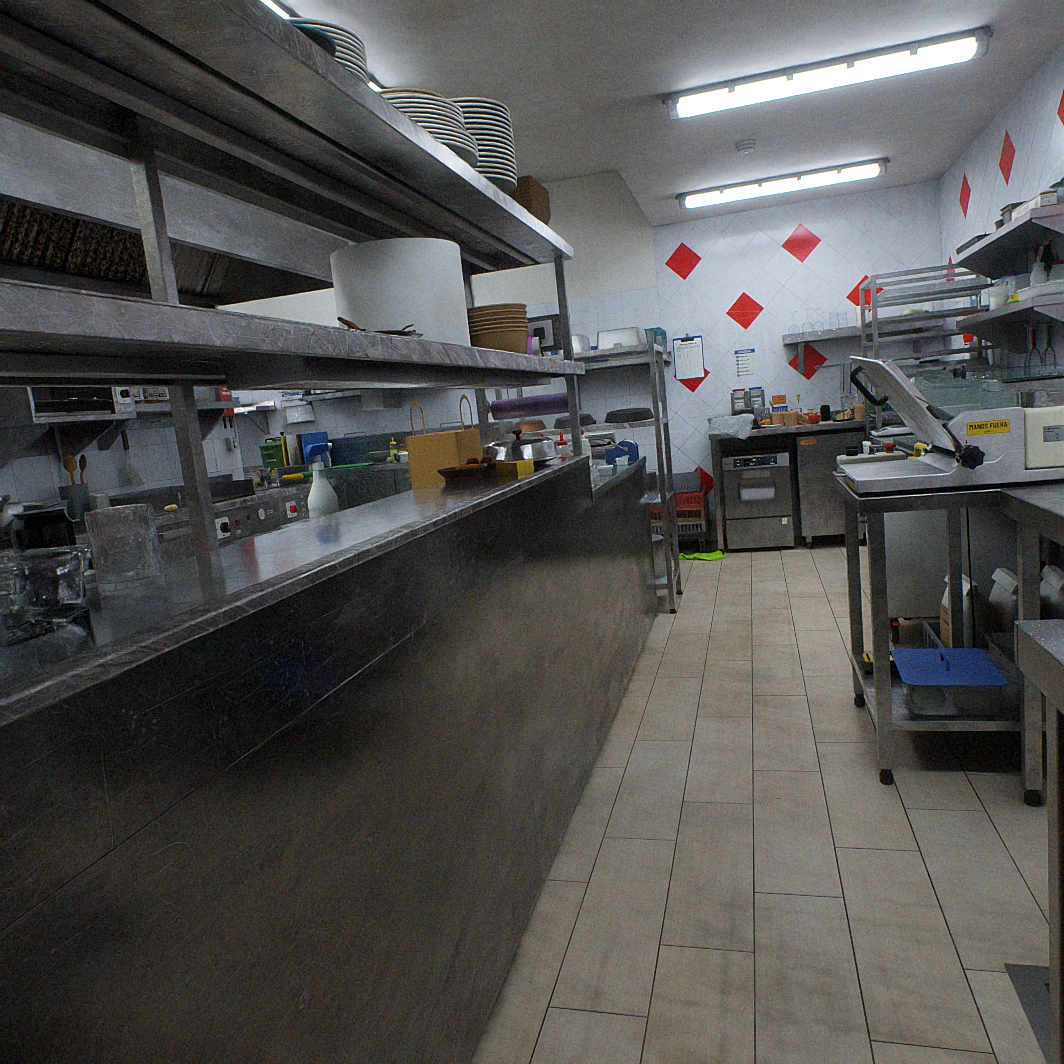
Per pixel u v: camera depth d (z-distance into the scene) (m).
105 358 1.127
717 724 2.871
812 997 1.554
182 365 1.279
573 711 2.358
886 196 5.690
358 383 1.506
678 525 6.262
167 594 0.977
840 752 2.556
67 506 3.712
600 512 2.954
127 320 0.733
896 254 5.735
